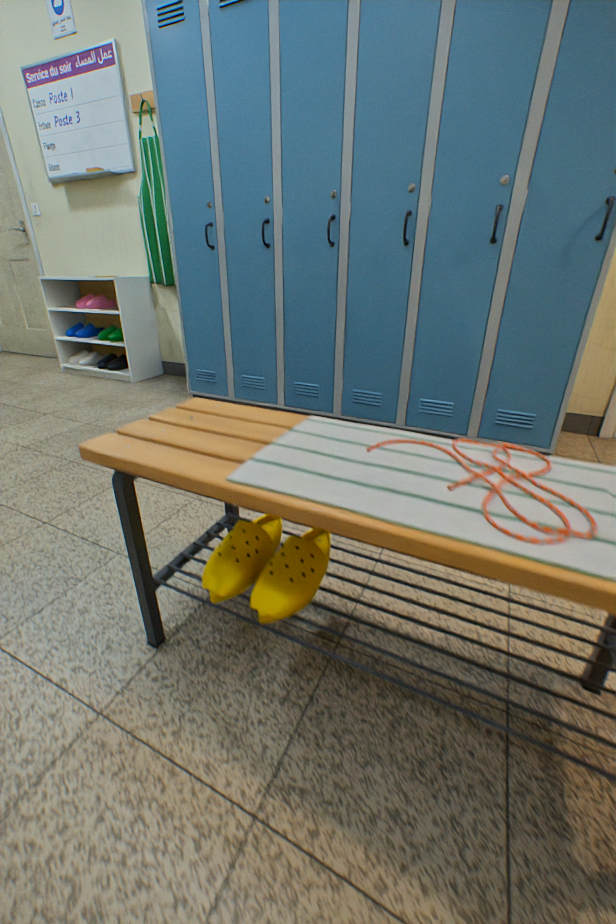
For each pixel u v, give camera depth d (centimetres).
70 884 52.3
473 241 138.2
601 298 171.0
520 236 131.9
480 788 61.3
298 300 175.2
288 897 51.0
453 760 64.6
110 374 288.6
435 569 105.9
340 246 158.7
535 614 91.9
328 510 50.7
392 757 65.0
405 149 137.1
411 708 72.2
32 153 280.3
